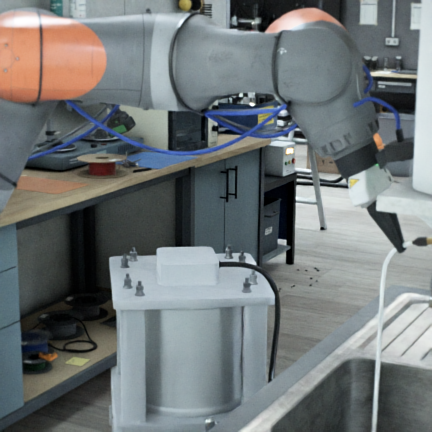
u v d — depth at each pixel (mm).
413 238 6692
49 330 4291
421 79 991
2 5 4206
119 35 1333
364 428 2113
